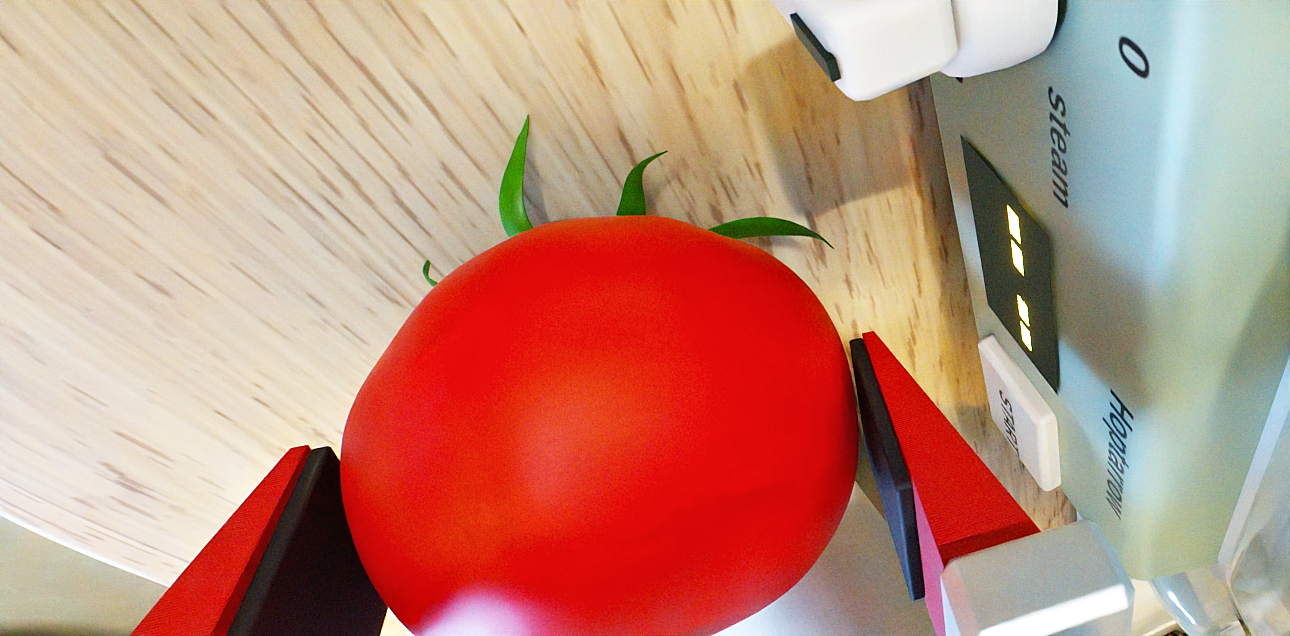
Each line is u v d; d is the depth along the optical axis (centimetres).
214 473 13.7
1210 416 11.2
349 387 13.6
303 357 12.8
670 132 12.7
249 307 11.9
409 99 10.7
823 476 11.0
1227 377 10.5
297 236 11.4
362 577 10.4
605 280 9.7
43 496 12.6
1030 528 9.5
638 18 11.3
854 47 6.6
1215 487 13.3
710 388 9.8
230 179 10.5
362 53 10.1
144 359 11.7
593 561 9.1
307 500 9.6
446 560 8.8
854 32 6.5
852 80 6.8
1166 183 7.7
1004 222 11.9
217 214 10.8
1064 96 8.5
